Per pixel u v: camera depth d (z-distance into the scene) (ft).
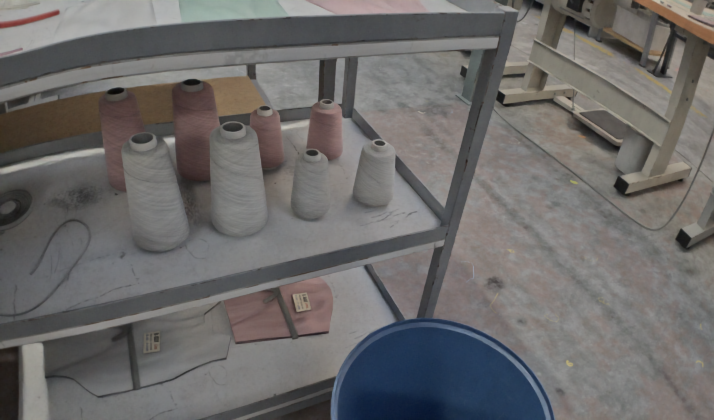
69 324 1.833
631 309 4.385
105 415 2.622
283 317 3.306
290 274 2.187
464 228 5.118
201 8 1.775
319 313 3.353
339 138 2.922
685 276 4.824
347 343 3.219
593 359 3.894
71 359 2.850
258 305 3.364
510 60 9.556
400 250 2.420
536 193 5.791
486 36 1.833
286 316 3.309
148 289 2.056
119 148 2.375
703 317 4.339
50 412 2.540
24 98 6.665
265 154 2.767
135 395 2.764
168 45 1.377
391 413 2.817
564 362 3.852
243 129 2.101
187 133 2.489
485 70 1.971
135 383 2.799
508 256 4.826
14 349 3.348
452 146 6.516
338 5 1.955
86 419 2.571
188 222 2.304
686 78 5.014
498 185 5.851
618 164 6.468
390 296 3.469
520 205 5.557
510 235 5.098
